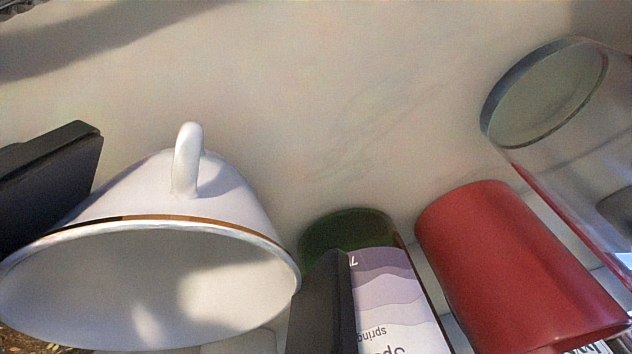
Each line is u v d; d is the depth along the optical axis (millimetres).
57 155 69
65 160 71
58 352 166
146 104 113
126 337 119
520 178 206
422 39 117
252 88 117
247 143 136
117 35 95
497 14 116
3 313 82
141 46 98
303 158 150
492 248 165
